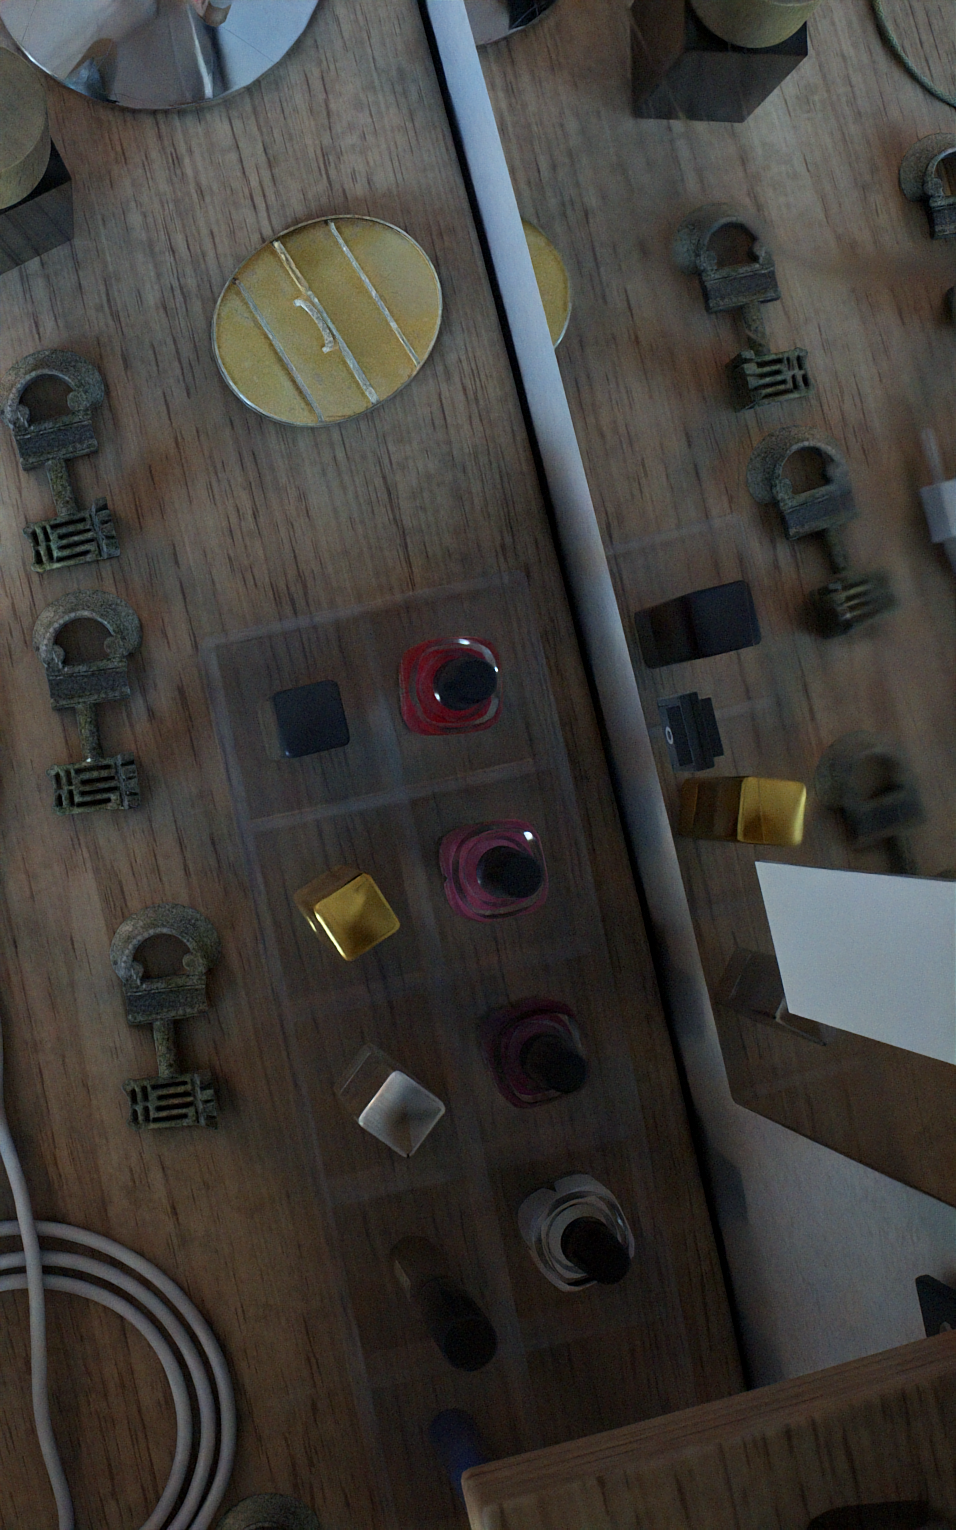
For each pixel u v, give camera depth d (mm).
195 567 784
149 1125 749
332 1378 743
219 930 765
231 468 789
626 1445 391
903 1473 381
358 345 796
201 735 775
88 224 801
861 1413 382
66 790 766
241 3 803
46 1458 730
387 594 784
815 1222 637
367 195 805
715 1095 730
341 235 800
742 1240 730
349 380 794
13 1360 741
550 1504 379
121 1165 752
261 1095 757
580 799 775
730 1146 723
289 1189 752
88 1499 734
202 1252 748
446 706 733
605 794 775
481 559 787
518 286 776
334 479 790
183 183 804
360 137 808
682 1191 755
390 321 793
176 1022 760
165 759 774
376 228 799
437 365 797
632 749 752
